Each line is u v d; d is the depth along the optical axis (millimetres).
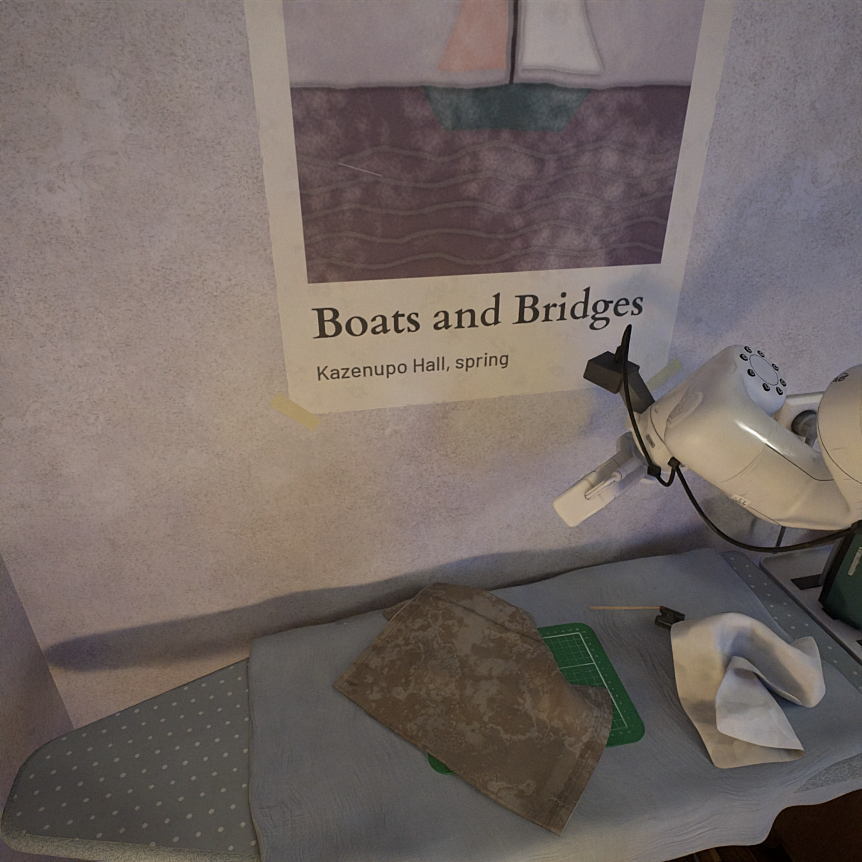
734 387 538
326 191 667
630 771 656
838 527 486
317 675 770
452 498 886
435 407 814
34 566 795
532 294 770
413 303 743
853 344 914
